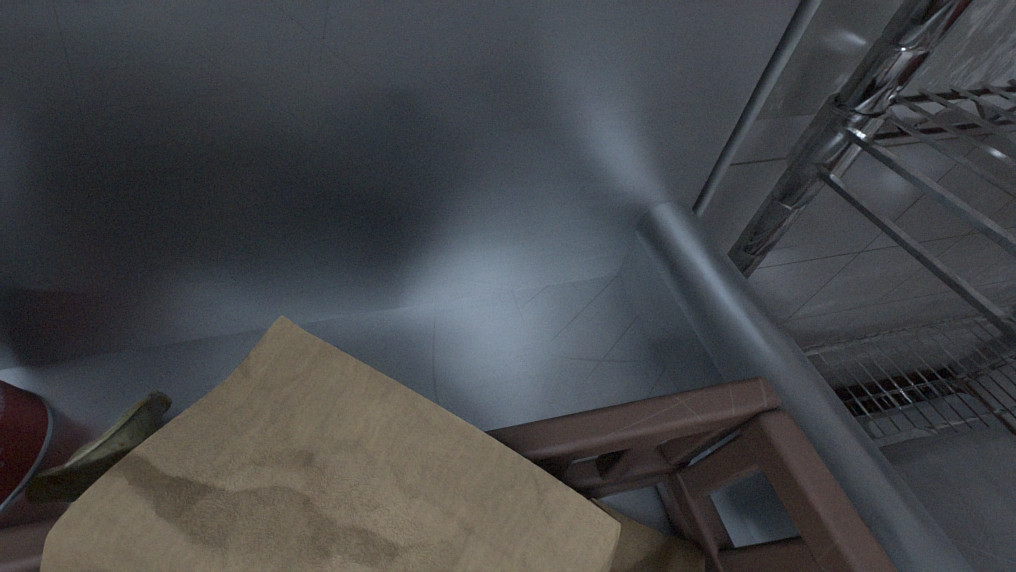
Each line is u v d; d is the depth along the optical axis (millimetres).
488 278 266
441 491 109
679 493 183
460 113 172
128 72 136
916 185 192
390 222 211
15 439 197
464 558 103
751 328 185
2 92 133
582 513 106
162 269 205
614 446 125
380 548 103
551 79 168
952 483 373
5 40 123
